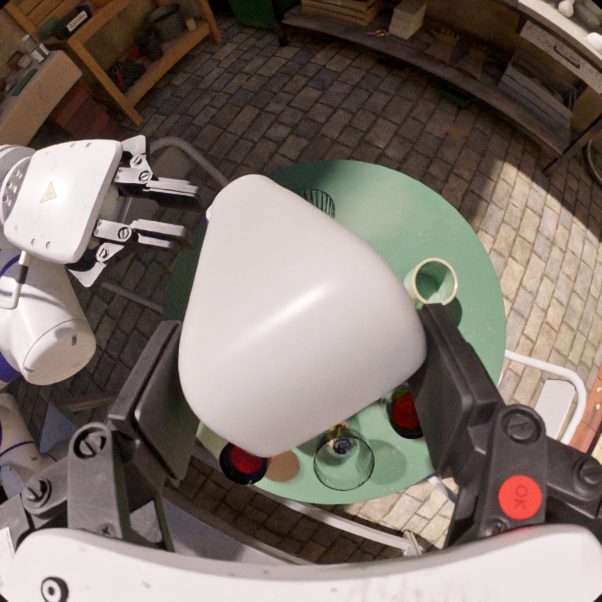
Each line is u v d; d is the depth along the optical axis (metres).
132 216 0.680
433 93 1.410
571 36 0.506
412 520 1.142
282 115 1.458
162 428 0.069
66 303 0.272
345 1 1.132
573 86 0.937
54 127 1.220
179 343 0.086
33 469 0.554
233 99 1.502
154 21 1.269
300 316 0.063
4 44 0.635
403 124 1.395
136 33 1.379
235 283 0.077
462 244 0.575
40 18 0.704
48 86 0.816
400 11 1.059
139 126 1.546
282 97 1.474
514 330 1.215
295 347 0.063
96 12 0.771
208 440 0.567
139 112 1.570
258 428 0.070
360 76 1.462
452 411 0.061
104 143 0.187
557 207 1.265
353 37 1.256
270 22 1.488
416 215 0.591
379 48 1.239
